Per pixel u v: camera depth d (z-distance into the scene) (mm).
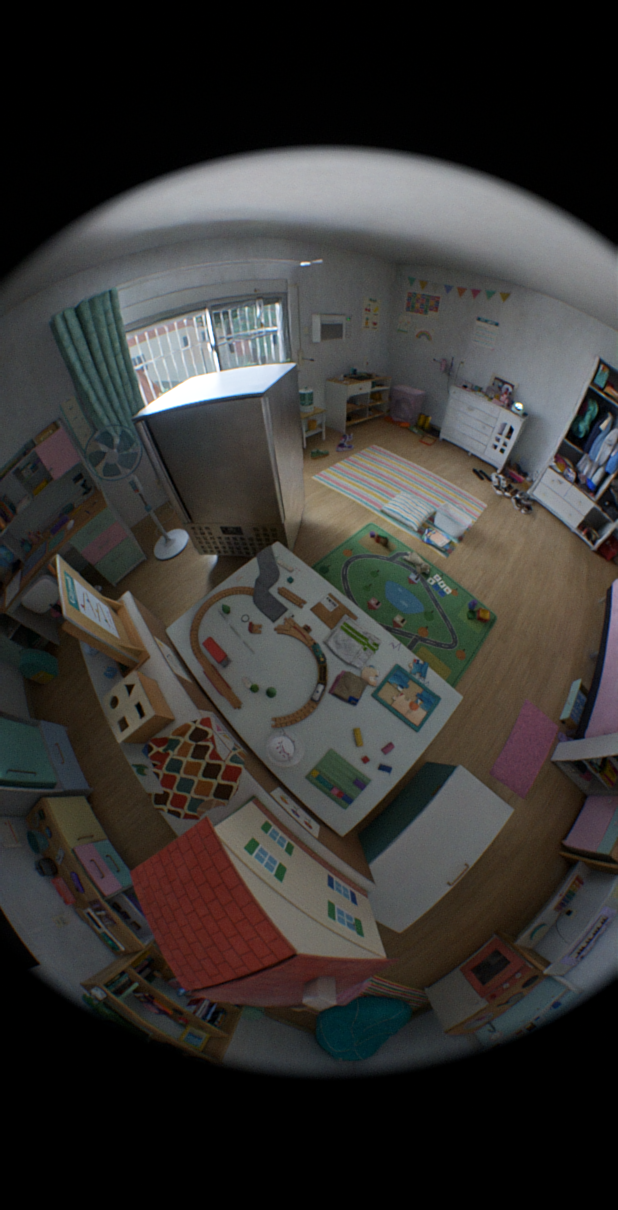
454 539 2172
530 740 1361
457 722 1468
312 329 1863
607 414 1137
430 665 1646
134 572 2025
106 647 650
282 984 115
